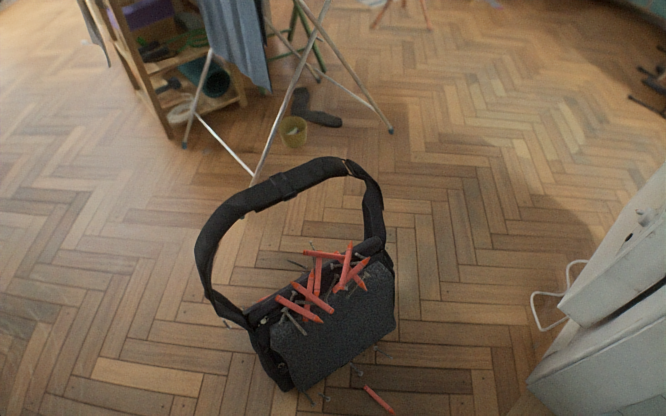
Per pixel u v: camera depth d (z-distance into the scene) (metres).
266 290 1.018
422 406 0.832
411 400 0.841
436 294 1.020
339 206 1.217
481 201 1.243
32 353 0.864
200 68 1.417
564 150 1.428
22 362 0.844
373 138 1.444
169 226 1.151
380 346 0.924
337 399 0.841
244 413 0.814
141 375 0.856
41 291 0.985
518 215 1.207
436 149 1.409
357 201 1.233
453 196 1.255
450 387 0.860
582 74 1.840
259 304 0.678
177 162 1.339
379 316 0.841
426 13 2.018
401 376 0.877
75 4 2.464
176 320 0.954
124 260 1.066
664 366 0.487
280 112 0.999
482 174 1.327
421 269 1.070
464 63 1.843
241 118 1.511
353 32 2.036
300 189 0.625
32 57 1.932
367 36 2.007
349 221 1.178
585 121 1.564
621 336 0.547
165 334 0.927
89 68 1.800
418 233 1.153
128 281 1.022
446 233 1.155
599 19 2.398
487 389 0.856
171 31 1.347
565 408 0.761
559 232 1.164
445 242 1.133
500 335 0.944
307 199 1.235
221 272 1.051
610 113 1.617
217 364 0.885
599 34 2.215
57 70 1.805
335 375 0.877
